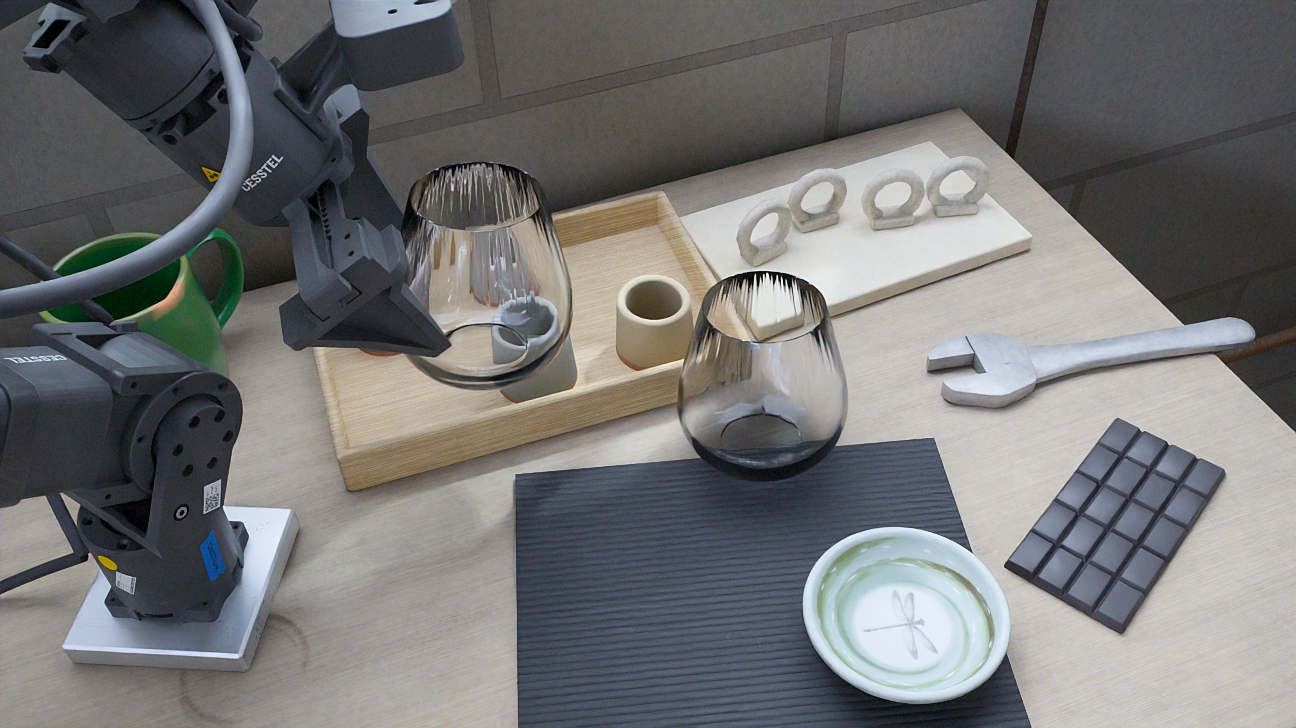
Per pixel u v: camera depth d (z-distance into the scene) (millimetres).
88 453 494
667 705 562
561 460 674
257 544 618
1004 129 966
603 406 683
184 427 516
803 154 871
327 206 507
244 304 775
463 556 630
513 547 633
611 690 569
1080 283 764
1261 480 649
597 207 786
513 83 773
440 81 753
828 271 761
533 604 604
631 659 580
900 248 775
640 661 579
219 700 575
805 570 613
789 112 873
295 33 699
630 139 837
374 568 626
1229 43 995
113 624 587
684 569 616
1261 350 1274
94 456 497
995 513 639
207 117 469
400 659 588
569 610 601
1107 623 586
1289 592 599
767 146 887
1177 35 966
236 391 547
